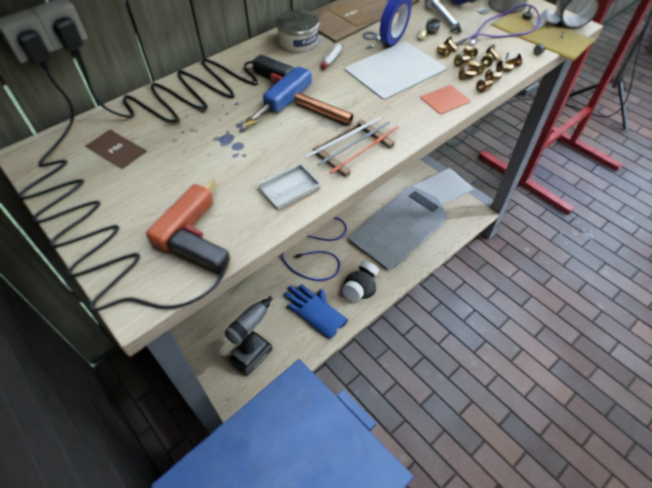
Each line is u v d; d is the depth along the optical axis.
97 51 1.032
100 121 1.056
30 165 0.974
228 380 1.466
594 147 2.322
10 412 0.634
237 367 1.484
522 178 2.144
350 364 1.665
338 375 1.641
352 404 1.006
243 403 1.424
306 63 1.186
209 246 0.803
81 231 0.870
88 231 0.870
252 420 0.986
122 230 0.871
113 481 0.893
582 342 1.710
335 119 1.045
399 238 1.772
